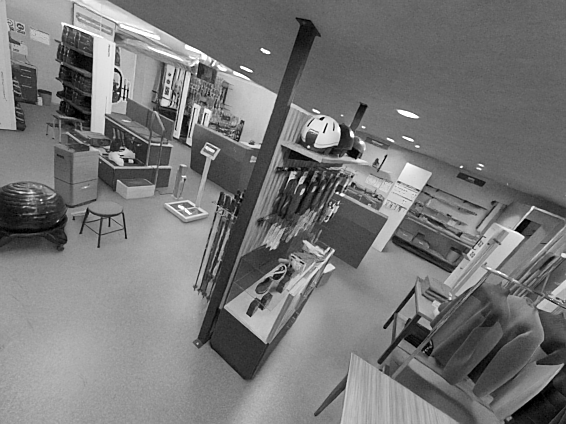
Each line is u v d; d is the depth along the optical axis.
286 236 1.724
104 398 1.480
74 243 2.488
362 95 2.135
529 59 0.729
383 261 5.010
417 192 4.852
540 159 1.878
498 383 1.461
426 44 0.876
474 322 1.583
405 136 3.855
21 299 1.819
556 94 0.862
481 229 5.693
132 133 3.980
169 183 4.665
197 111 7.094
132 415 1.456
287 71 1.207
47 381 1.456
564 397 1.385
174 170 5.387
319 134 1.267
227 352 1.887
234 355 1.851
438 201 6.179
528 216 5.379
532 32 0.617
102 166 3.660
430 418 1.348
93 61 4.726
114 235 2.809
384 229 5.319
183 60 5.888
